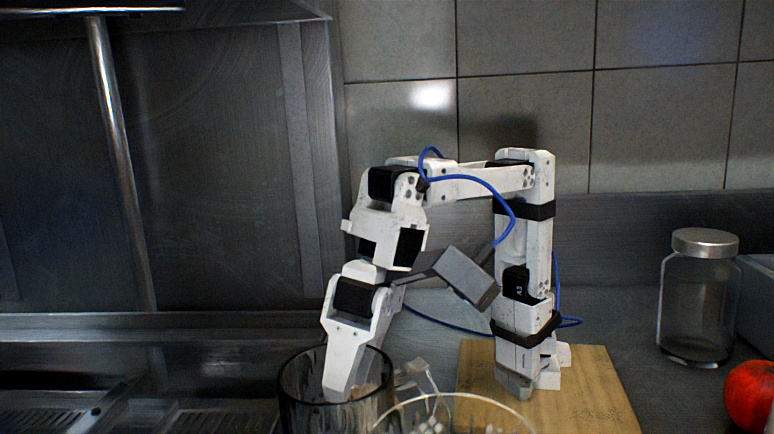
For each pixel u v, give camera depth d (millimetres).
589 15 754
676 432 493
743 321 649
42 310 854
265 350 796
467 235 832
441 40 782
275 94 729
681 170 798
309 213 765
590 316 733
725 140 781
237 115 742
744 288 645
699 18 742
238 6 688
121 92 749
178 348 809
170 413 770
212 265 805
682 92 769
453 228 831
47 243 822
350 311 366
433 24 777
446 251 361
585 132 797
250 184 766
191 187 776
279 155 751
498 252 521
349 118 824
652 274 821
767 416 456
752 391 464
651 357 622
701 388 557
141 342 740
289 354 794
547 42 769
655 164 799
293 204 768
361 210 392
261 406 782
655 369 597
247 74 726
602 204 800
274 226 779
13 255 833
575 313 745
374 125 823
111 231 806
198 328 771
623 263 821
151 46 728
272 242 786
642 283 826
